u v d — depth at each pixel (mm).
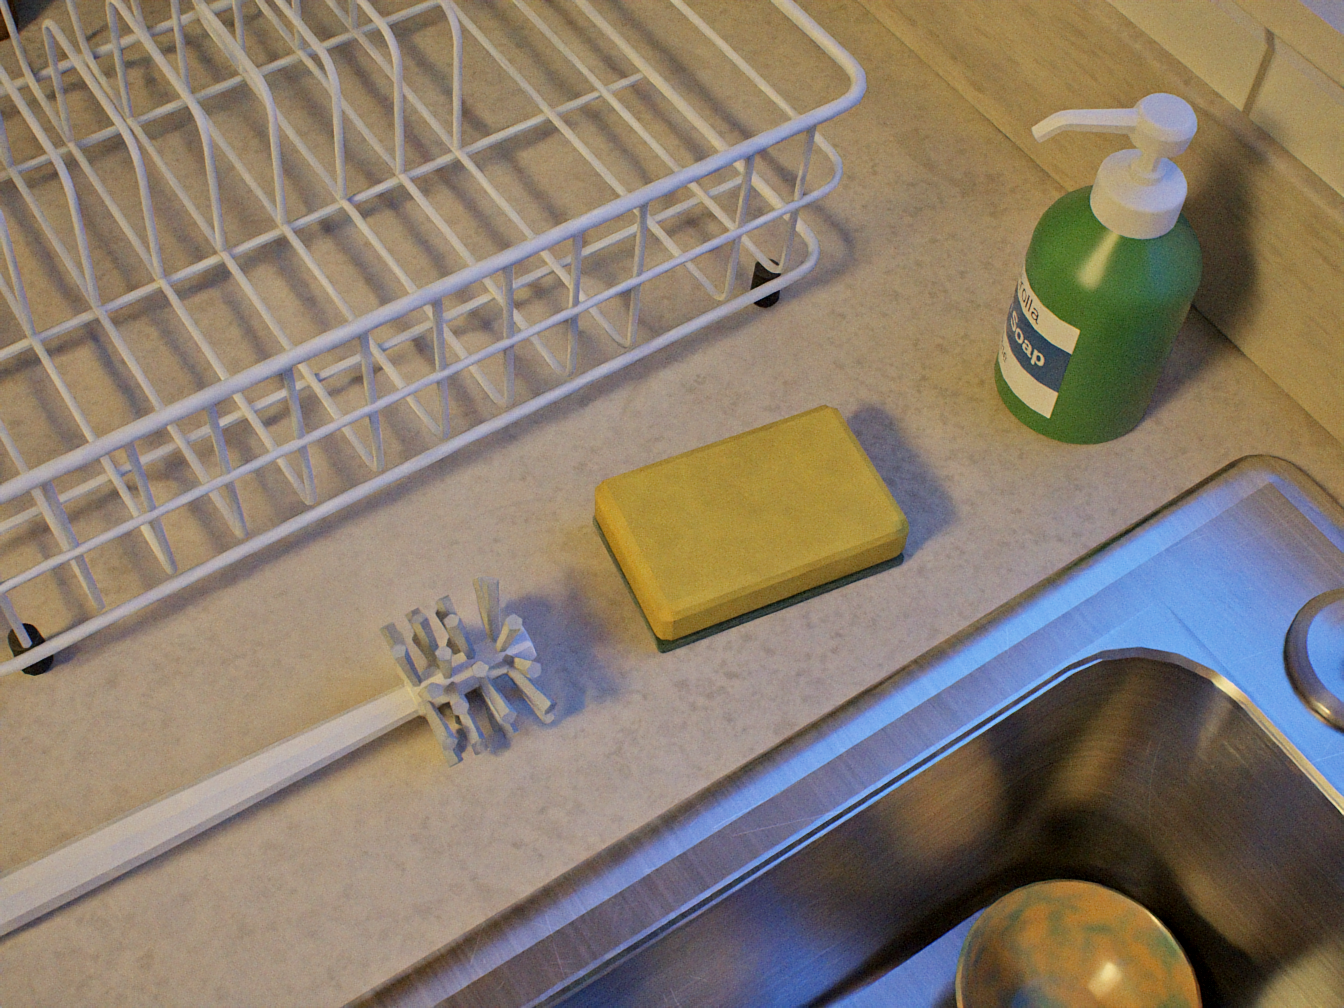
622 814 629
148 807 595
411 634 669
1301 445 741
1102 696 698
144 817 593
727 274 725
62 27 867
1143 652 677
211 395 577
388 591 680
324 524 697
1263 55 690
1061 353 692
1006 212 815
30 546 686
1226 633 681
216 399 578
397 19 849
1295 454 738
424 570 687
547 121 838
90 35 864
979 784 698
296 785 631
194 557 686
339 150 747
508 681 659
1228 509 716
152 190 802
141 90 841
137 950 592
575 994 592
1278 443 741
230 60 824
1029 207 817
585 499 710
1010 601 685
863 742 647
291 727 644
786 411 740
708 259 789
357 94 845
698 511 672
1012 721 668
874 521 672
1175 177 649
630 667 665
